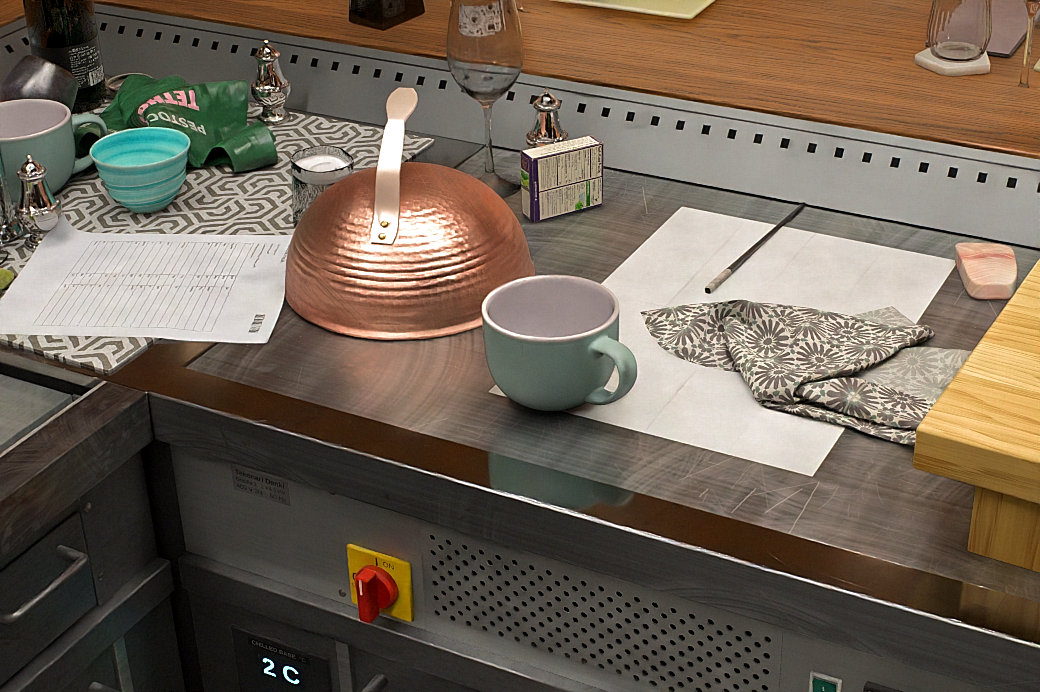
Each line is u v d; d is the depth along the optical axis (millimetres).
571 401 1412
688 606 1320
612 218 1772
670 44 2008
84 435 1428
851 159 1775
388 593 1459
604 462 1373
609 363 1415
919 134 1754
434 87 1991
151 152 1836
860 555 1252
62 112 1846
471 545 1405
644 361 1512
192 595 1609
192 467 1532
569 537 1323
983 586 1220
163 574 1575
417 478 1374
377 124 2013
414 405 1458
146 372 1518
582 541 1318
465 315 1565
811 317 1566
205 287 1650
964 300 1595
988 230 1705
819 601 1232
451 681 1486
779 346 1520
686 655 1345
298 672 1577
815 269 1658
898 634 1211
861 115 1801
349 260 1554
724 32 2173
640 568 1302
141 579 1556
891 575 1230
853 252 1688
